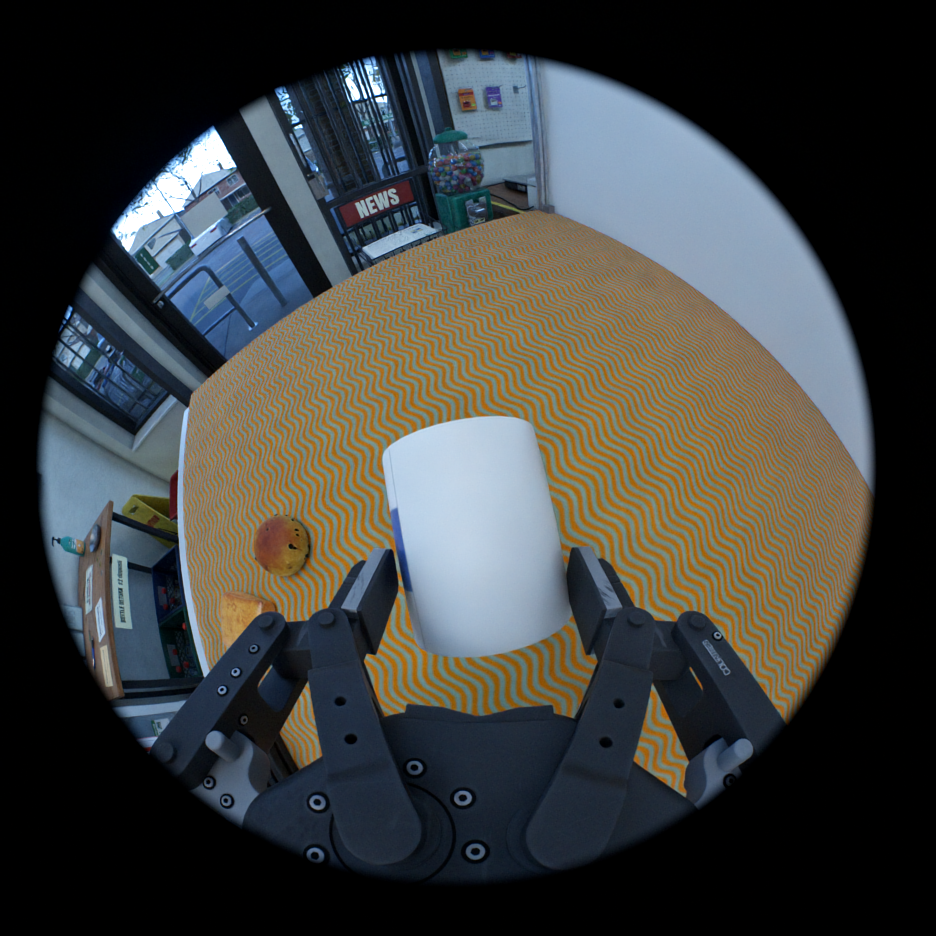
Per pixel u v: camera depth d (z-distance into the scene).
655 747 0.203
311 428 0.484
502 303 0.530
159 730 0.436
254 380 0.591
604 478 0.361
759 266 0.295
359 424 0.465
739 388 0.368
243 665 0.052
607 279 0.525
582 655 0.281
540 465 0.116
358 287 0.661
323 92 0.426
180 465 0.548
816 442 0.290
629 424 0.384
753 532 0.280
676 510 0.323
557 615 0.095
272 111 0.450
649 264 0.539
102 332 0.591
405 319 0.557
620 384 0.413
